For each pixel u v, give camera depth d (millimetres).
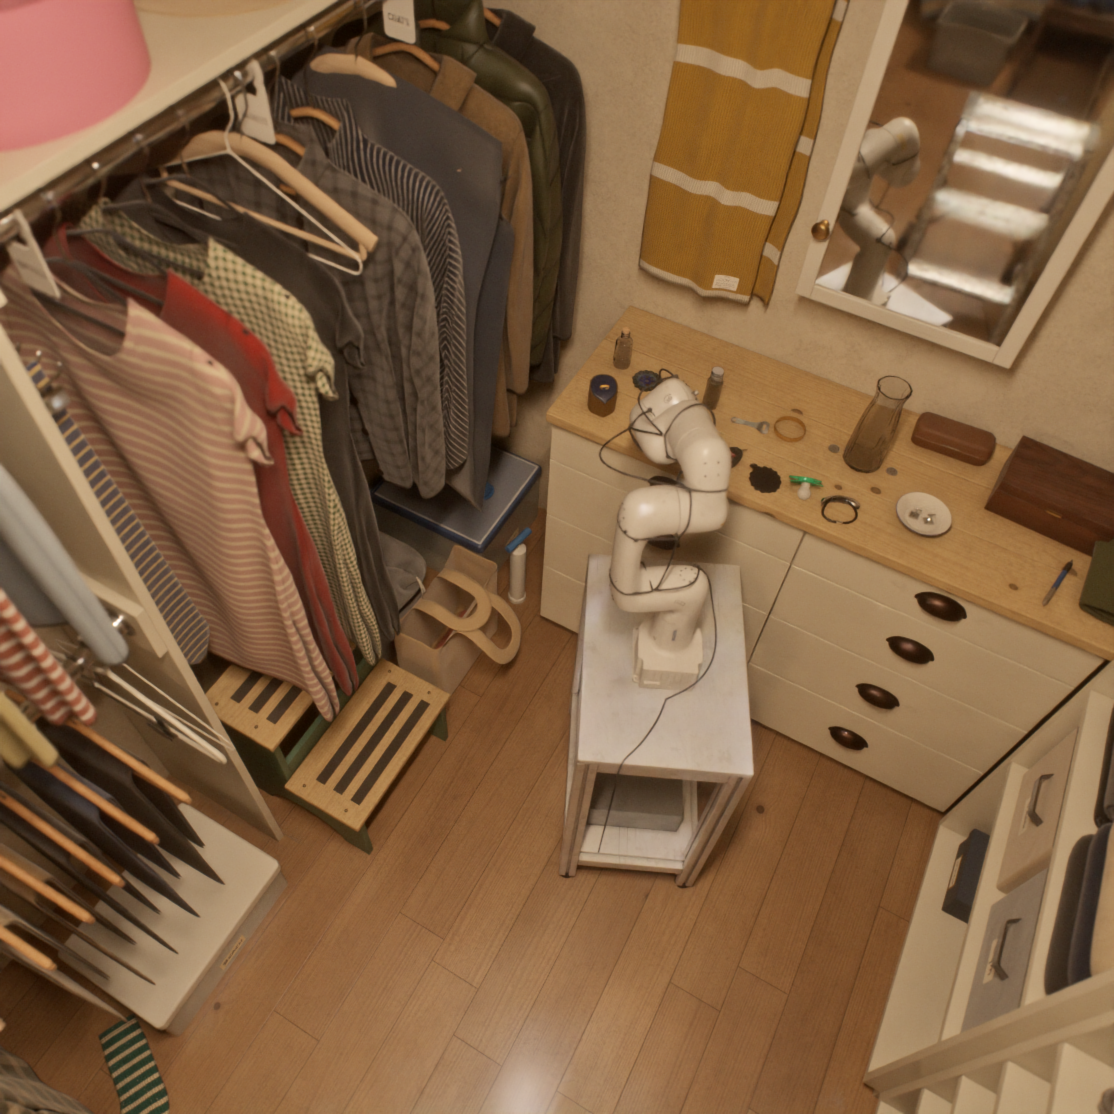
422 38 1643
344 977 2116
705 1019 2088
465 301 1602
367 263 1418
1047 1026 1348
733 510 1919
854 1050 2060
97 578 1441
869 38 1532
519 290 1752
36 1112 1467
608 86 1824
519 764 2439
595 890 2251
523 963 2146
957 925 2157
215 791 2239
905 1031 2019
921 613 1857
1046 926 1458
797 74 1543
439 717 2362
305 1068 2004
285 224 1376
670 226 1875
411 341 1505
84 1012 2055
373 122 1481
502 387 1969
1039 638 1745
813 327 1982
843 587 1920
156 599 1543
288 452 1453
